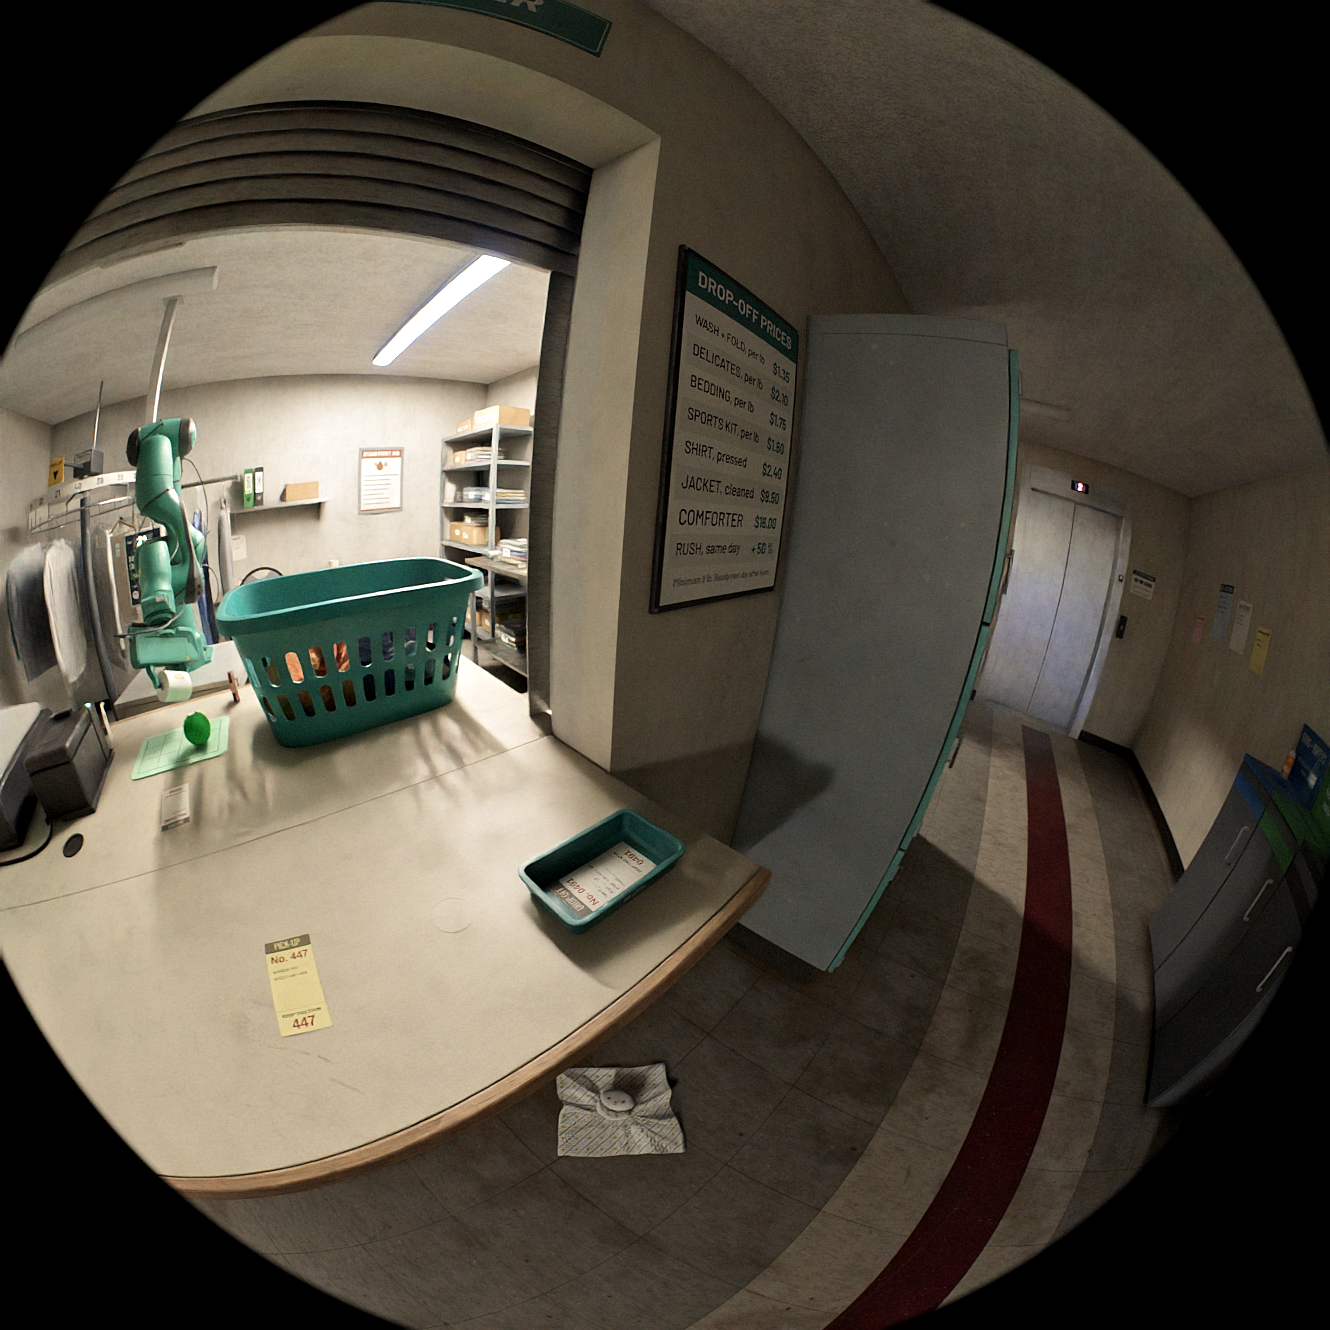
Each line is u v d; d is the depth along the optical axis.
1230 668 0.927
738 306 0.563
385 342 2.145
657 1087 0.787
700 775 0.928
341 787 0.551
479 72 0.145
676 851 0.501
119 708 0.549
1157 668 2.021
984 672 3.306
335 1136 0.127
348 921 0.348
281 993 0.235
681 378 0.531
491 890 0.438
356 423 2.880
